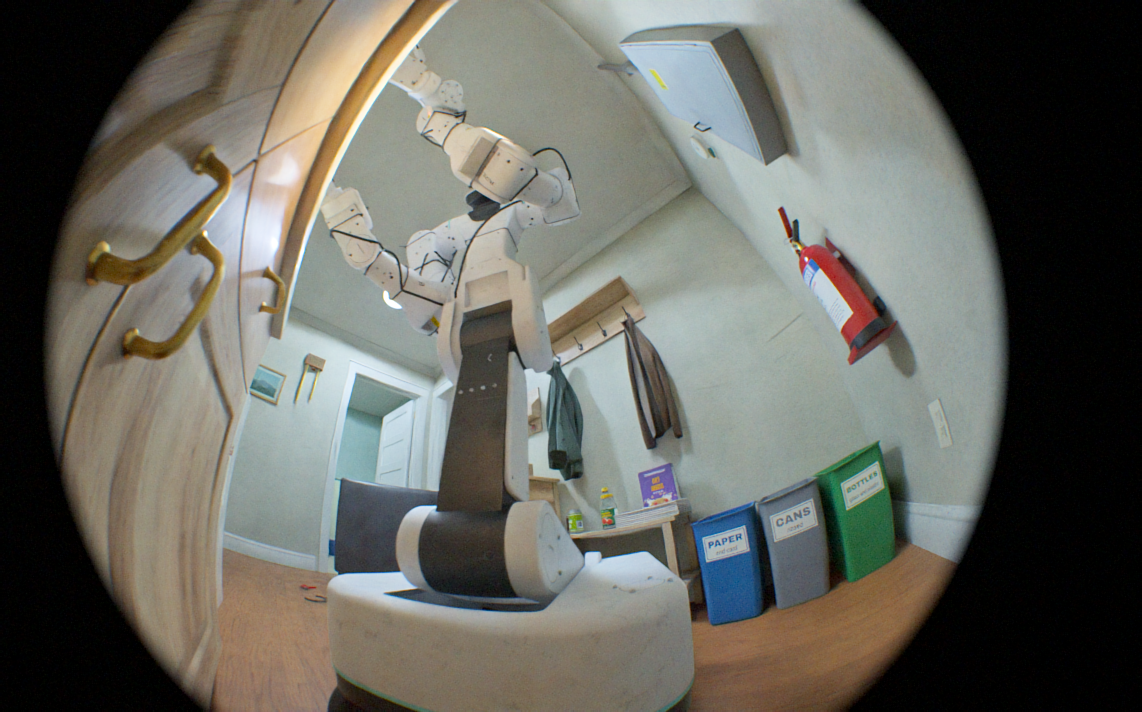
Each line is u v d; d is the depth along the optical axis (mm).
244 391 421
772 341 1064
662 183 1793
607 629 168
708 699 190
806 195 477
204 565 181
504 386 476
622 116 1404
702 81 426
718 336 1297
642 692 120
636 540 1191
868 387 515
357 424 4326
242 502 1386
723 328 1288
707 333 1351
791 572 448
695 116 638
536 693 136
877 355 418
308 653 355
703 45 316
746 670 225
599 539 1332
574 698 125
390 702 133
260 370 1994
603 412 1665
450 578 273
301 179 272
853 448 614
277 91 99
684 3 257
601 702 118
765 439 952
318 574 1465
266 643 291
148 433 85
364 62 183
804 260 525
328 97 181
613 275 2018
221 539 447
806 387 874
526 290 603
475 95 1277
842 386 735
